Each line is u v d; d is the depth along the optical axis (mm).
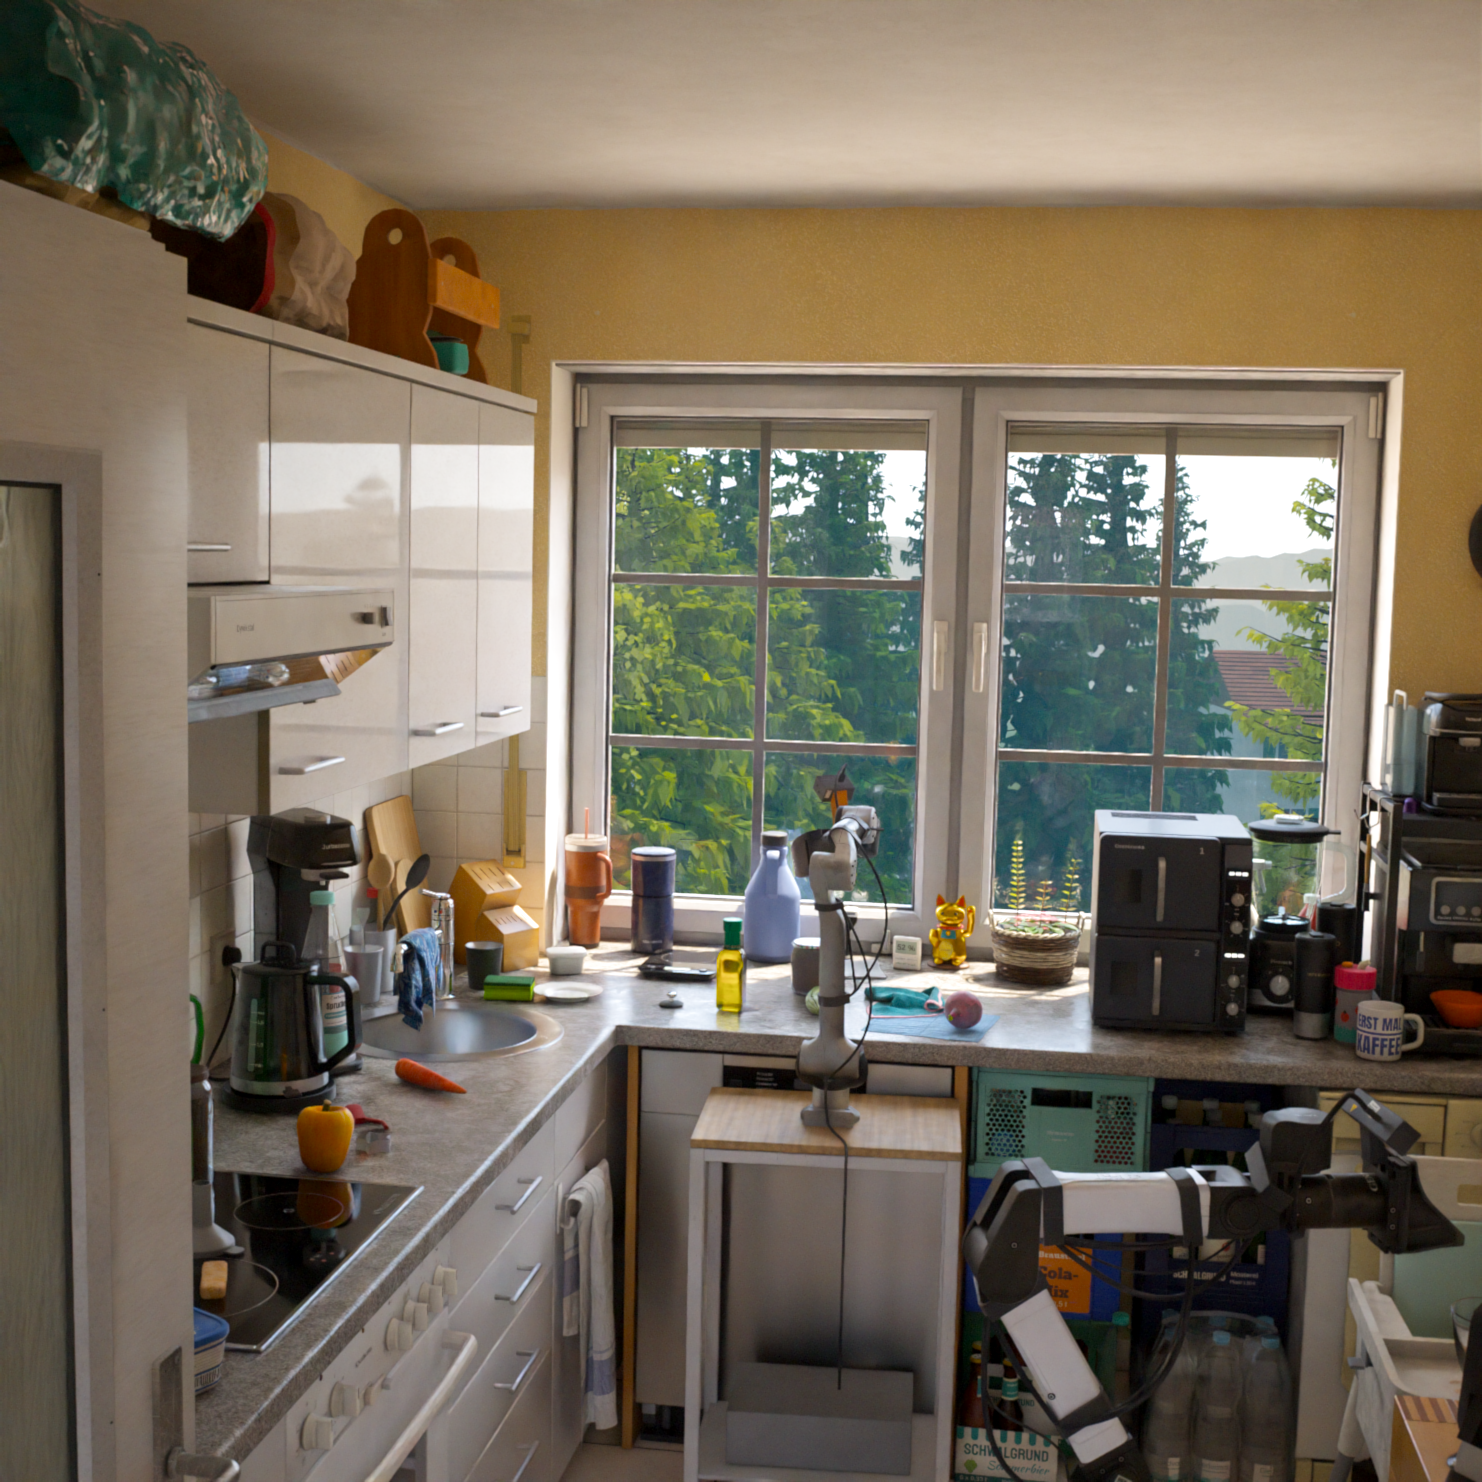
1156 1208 1982
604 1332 3422
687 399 4349
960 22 2651
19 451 1238
